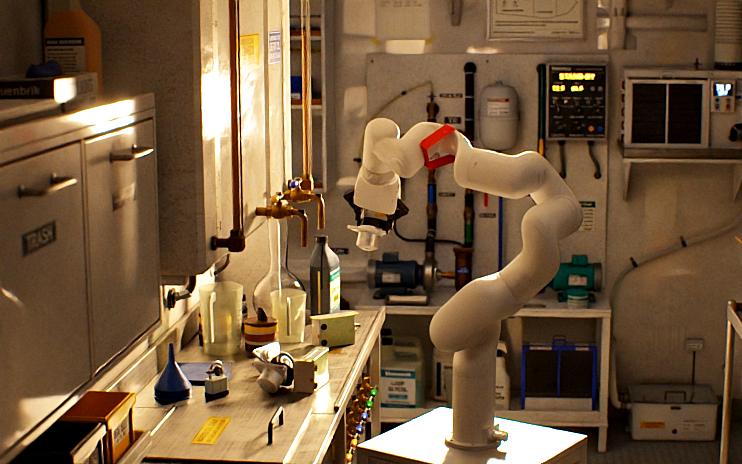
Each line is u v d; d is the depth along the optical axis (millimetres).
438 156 5296
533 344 5266
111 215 2061
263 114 2919
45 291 1771
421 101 5388
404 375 5196
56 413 1814
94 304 1981
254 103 2819
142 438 2354
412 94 5388
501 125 5206
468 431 2834
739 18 5042
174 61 2337
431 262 5246
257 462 2484
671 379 5475
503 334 5523
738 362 5431
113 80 2355
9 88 1944
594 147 5340
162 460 2507
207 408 2816
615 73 5296
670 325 5438
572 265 5197
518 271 2696
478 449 2822
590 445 5181
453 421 2862
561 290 5223
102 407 2377
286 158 3206
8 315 1638
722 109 5003
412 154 2796
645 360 5474
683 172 5330
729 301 3777
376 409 3774
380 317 3628
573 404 5206
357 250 5534
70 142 1915
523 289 2705
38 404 1744
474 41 5339
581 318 5475
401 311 5092
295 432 2656
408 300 5210
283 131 3163
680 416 5195
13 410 1654
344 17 5381
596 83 5219
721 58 5084
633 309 5445
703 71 5015
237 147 2406
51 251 1793
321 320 3325
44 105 1834
